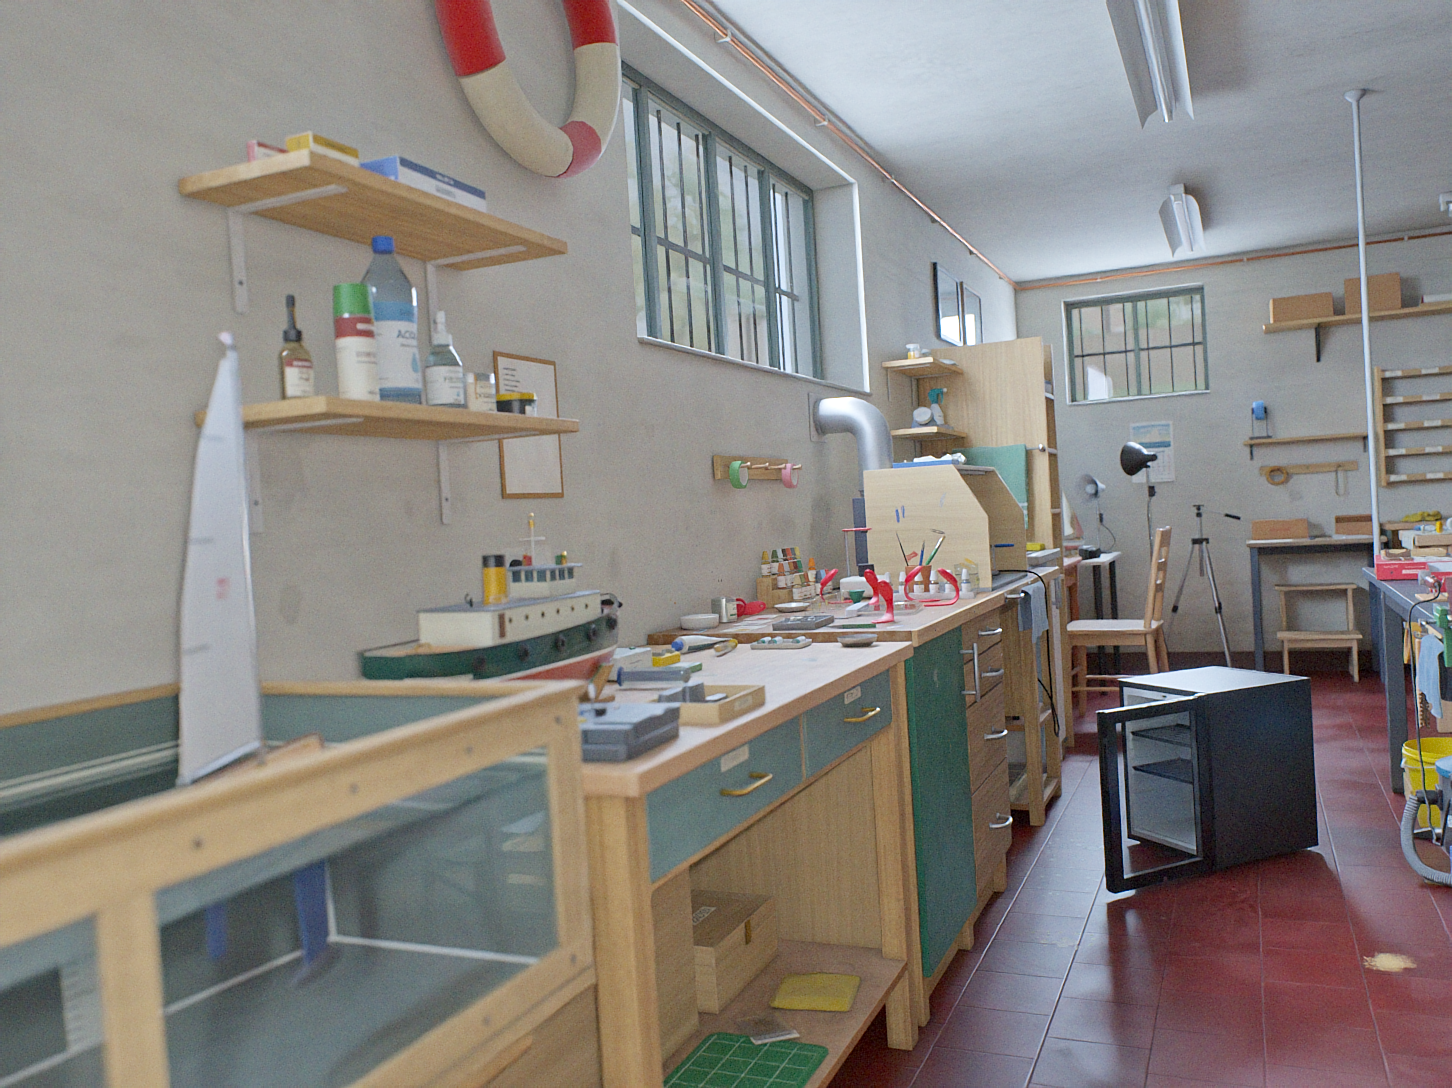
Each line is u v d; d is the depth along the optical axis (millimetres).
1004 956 2771
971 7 3170
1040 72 3686
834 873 2488
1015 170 4769
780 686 1859
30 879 668
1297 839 3390
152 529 1460
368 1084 910
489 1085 1509
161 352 1485
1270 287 6695
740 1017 2100
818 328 4350
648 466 2686
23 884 664
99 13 1425
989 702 3062
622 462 2574
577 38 2398
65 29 1383
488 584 1636
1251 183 5202
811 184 4287
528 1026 1109
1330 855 3370
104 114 1425
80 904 696
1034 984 2601
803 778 1851
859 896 2468
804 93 3745
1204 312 6997
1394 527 6203
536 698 1133
